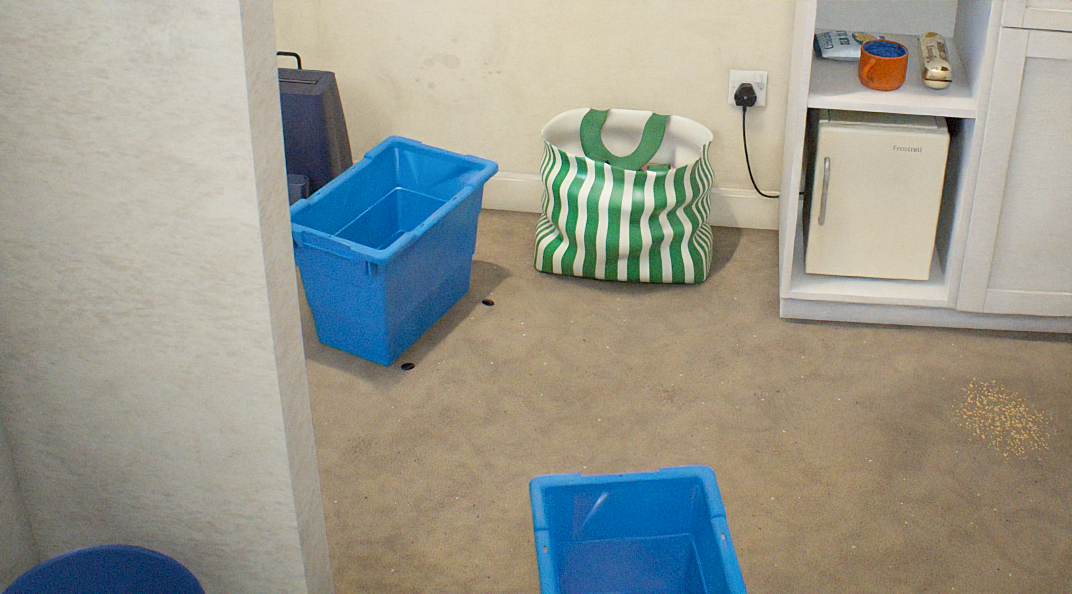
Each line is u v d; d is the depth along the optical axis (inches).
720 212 127.50
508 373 105.25
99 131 56.46
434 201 114.60
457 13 121.70
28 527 66.01
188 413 62.31
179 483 64.18
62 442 63.75
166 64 54.99
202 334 60.35
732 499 93.10
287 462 63.06
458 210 108.68
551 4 120.87
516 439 97.89
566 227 114.78
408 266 103.00
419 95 125.12
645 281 117.69
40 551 67.11
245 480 63.74
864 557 88.12
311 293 104.38
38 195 57.98
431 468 94.24
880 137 108.18
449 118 125.88
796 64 111.51
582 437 98.58
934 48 109.46
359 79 124.83
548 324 111.77
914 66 112.09
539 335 110.25
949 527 91.04
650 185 112.63
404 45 123.22
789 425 101.05
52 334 61.05
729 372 106.95
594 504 77.22
